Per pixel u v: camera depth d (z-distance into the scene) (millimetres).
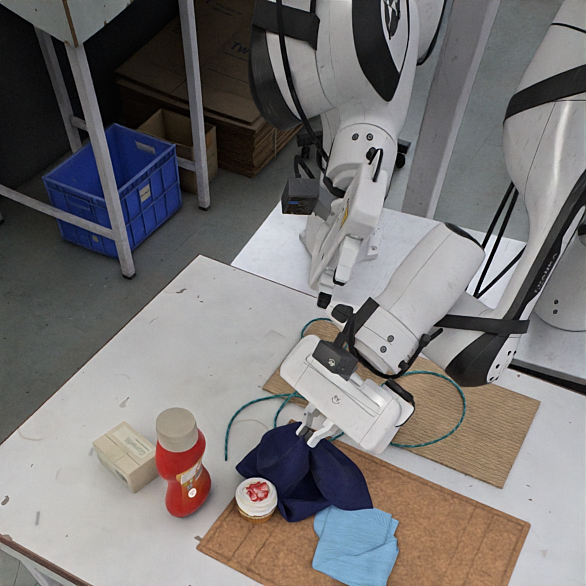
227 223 2526
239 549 808
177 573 790
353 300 1149
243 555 803
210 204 2600
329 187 733
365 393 724
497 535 823
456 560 802
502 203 738
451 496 858
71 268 2355
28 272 2339
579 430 928
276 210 1307
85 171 2389
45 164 2719
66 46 1725
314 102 682
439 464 891
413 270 672
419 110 3016
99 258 2391
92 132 1872
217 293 1099
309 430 773
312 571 791
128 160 2526
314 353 685
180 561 800
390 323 687
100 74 2814
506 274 1193
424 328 700
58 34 1698
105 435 852
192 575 789
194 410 946
